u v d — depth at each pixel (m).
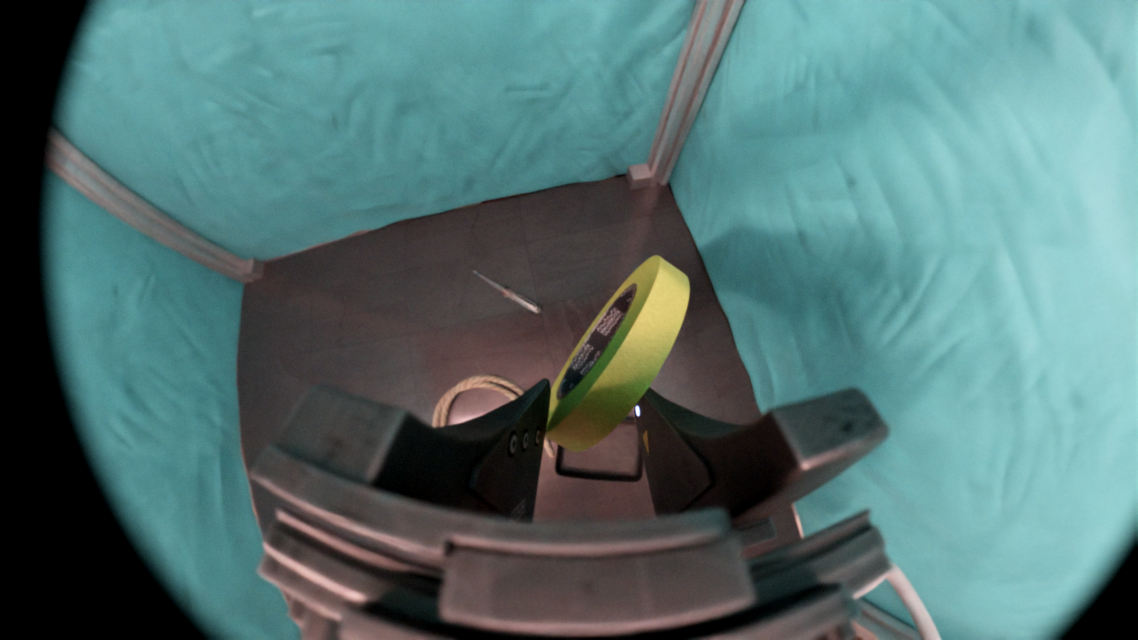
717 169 0.429
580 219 0.540
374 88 0.248
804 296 0.309
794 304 0.327
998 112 0.092
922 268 0.167
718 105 0.382
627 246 0.530
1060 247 0.065
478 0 0.219
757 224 0.368
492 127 0.380
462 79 0.295
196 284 0.196
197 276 0.202
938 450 0.139
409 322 0.401
